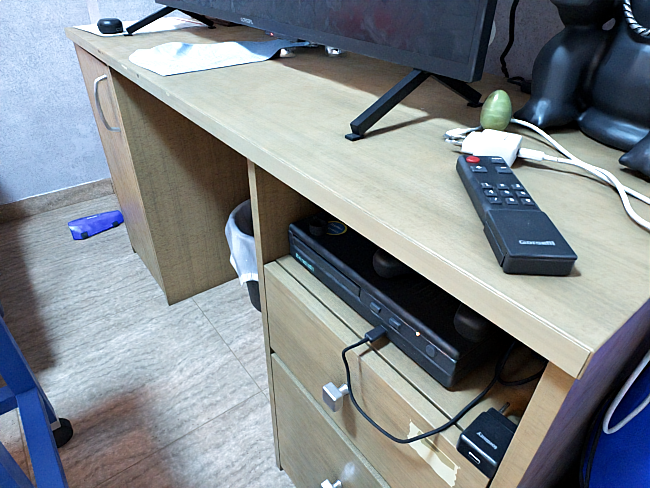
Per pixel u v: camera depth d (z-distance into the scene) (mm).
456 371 410
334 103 592
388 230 332
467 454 364
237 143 499
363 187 383
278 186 550
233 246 1145
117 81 951
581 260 297
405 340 451
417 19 482
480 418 376
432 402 419
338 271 516
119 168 1223
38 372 1107
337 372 520
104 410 1020
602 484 421
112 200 1869
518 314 260
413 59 505
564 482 741
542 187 389
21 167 1659
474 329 386
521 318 259
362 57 854
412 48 501
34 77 1554
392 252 337
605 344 238
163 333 1230
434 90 658
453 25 449
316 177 398
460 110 576
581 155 454
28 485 461
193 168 1161
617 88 447
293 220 593
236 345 1197
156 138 1063
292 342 604
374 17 531
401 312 441
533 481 389
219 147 1180
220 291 1385
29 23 1474
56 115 1652
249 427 992
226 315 1295
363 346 475
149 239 1215
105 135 1229
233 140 505
